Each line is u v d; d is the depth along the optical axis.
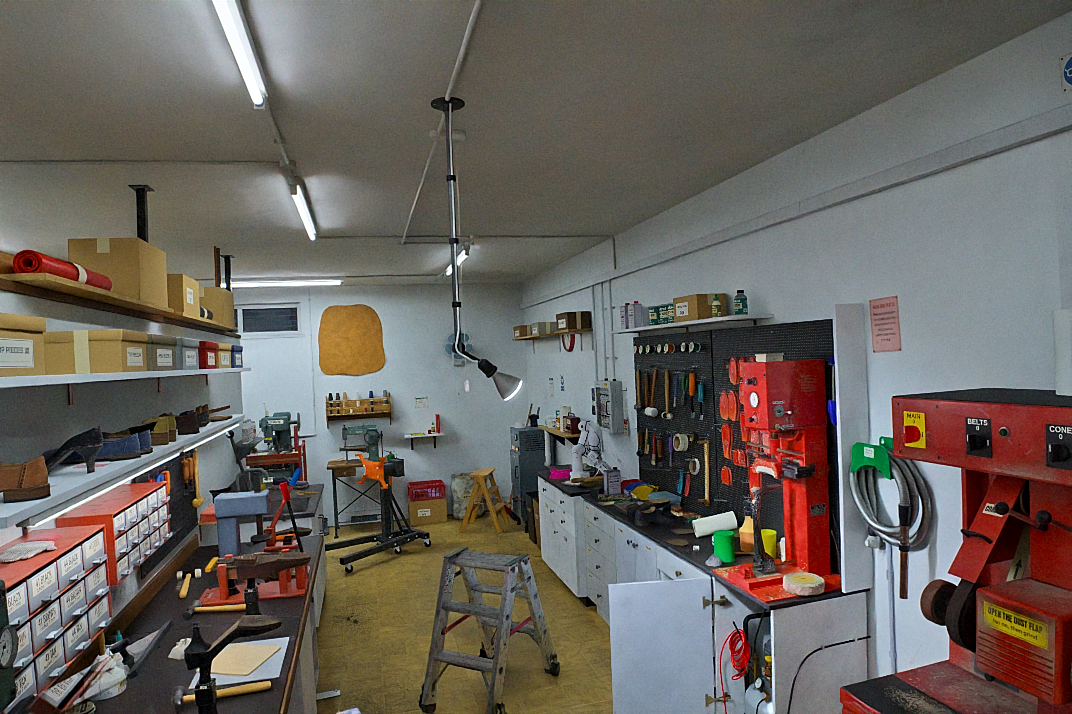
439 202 3.728
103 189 3.044
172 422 2.326
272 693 1.897
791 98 2.352
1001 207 1.970
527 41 1.843
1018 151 1.901
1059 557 1.545
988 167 2.004
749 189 3.304
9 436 1.706
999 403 1.568
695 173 3.349
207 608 2.547
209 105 2.155
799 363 2.687
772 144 2.901
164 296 2.919
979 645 1.582
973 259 2.080
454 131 2.541
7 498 1.275
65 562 1.585
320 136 2.532
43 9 1.489
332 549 6.155
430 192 3.493
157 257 2.837
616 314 5.129
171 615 2.534
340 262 5.741
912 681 1.851
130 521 2.139
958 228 2.129
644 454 4.656
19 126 2.191
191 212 3.617
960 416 1.677
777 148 2.963
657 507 3.856
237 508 3.058
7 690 0.892
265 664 2.084
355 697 3.550
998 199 1.978
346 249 5.103
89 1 1.477
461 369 7.825
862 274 2.574
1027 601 1.484
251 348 7.214
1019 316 1.932
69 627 1.673
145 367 2.166
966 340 2.122
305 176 3.063
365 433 7.134
